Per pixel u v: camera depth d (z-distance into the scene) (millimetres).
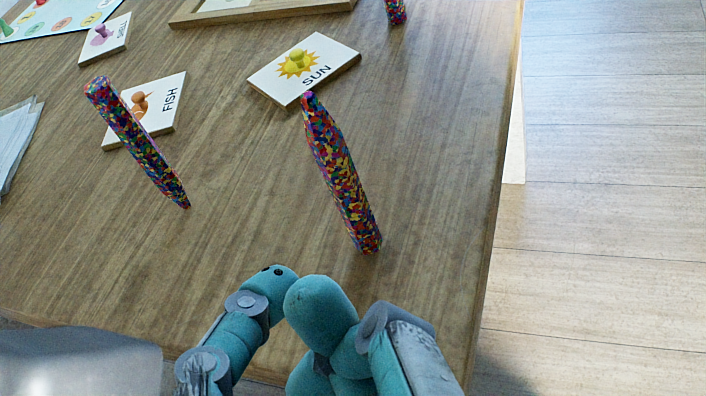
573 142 1317
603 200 1185
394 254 339
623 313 1008
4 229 479
